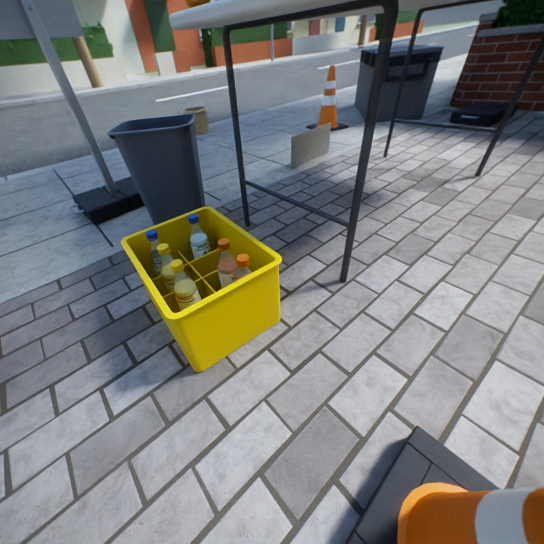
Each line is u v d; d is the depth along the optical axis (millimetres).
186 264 879
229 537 481
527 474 517
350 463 548
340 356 730
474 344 723
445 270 945
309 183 1586
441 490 459
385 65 547
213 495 526
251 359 746
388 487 468
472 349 712
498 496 305
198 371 718
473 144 1854
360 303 863
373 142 2065
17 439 635
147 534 493
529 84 2252
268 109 3356
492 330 750
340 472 538
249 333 765
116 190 1519
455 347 720
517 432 568
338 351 741
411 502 451
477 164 1600
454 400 622
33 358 803
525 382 642
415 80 2268
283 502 510
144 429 627
